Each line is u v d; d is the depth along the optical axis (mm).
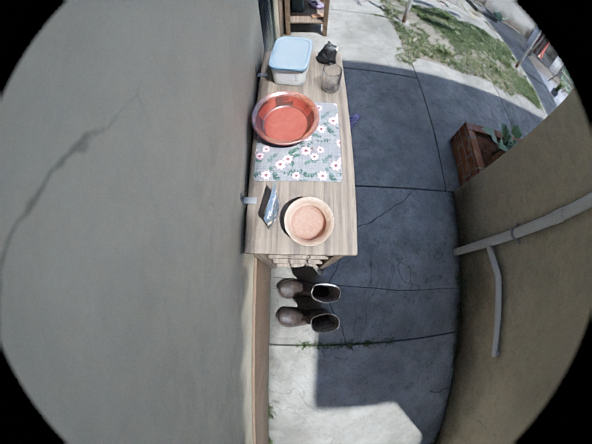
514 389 652
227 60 498
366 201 1589
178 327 321
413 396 1276
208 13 336
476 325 1183
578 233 468
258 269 1010
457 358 1302
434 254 1497
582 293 392
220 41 430
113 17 127
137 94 208
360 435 1223
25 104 72
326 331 1097
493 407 750
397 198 1589
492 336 1001
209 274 467
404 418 1236
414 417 1231
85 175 152
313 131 748
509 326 876
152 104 241
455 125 1726
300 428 1257
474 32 2129
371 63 1879
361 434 1225
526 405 493
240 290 736
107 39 134
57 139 114
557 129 541
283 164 786
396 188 1611
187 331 350
